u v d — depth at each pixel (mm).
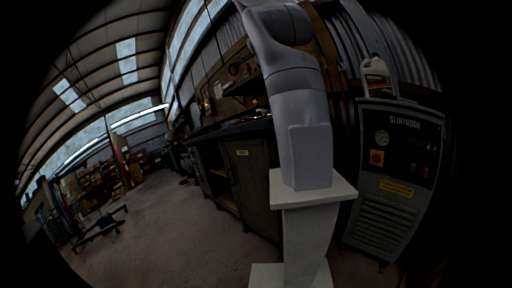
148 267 897
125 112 5050
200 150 1290
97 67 1375
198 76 2010
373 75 247
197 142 1186
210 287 716
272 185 223
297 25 74
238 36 913
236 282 729
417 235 328
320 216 194
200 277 798
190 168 2250
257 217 862
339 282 508
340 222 921
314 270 276
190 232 1301
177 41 1888
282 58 106
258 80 889
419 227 314
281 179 235
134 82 3994
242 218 1081
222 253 985
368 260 518
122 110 4873
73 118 2262
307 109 132
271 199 186
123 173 3661
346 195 148
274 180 238
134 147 6057
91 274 652
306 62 101
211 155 1403
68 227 1429
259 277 722
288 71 114
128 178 4154
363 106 320
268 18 73
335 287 493
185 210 1749
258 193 729
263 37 93
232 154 773
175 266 909
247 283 709
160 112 6433
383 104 237
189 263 930
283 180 218
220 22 848
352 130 713
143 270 860
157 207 2047
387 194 358
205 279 779
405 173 249
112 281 670
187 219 1537
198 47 1401
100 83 2268
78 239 1064
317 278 591
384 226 386
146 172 6893
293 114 143
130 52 2046
